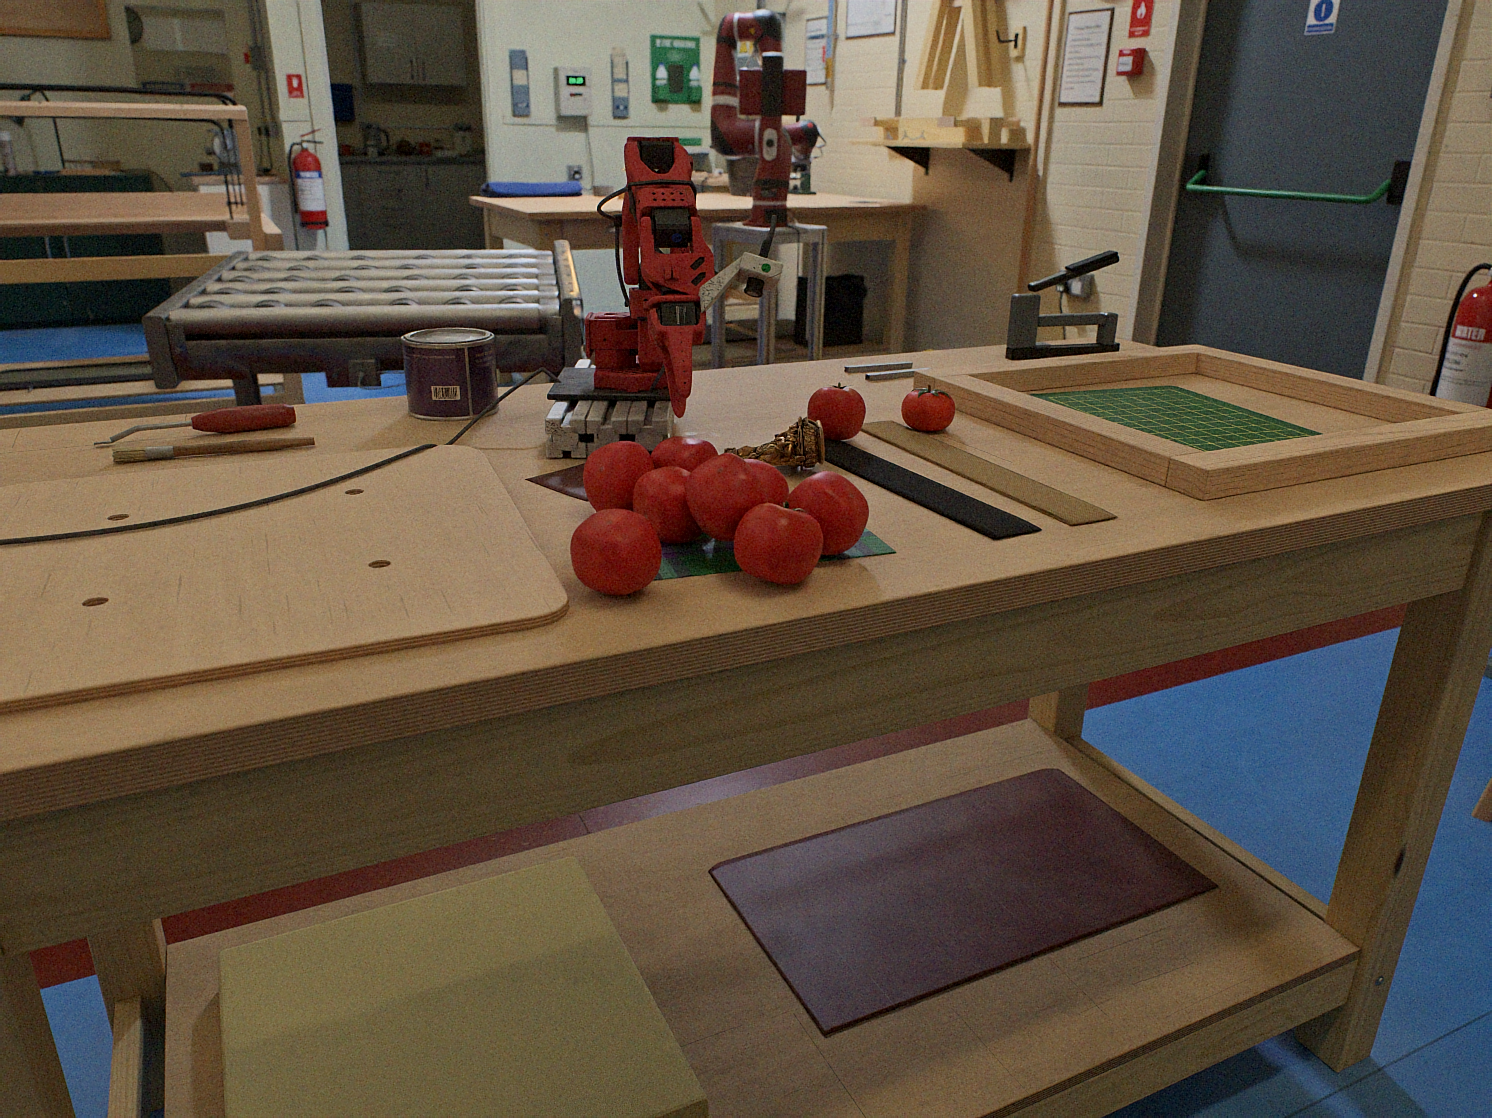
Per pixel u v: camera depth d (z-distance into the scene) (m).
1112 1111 1.244
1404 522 0.997
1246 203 3.600
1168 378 1.464
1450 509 1.022
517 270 3.066
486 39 6.107
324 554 0.799
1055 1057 1.205
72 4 6.386
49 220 4.191
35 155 6.560
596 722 0.761
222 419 1.125
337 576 0.761
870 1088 1.163
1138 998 1.289
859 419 1.118
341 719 0.613
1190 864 1.528
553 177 6.535
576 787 0.772
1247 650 2.622
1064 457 1.099
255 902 1.726
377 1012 1.187
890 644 0.856
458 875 1.484
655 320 0.925
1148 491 0.997
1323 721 2.308
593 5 6.307
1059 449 1.126
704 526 0.791
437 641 0.682
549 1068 1.120
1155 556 0.864
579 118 6.476
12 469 1.012
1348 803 2.025
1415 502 0.994
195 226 4.462
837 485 0.807
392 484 0.957
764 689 0.816
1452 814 1.996
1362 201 3.134
